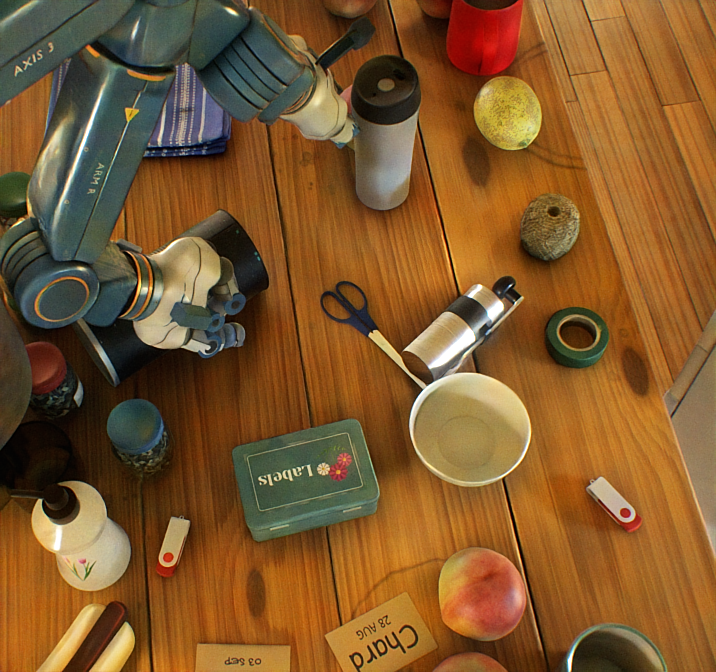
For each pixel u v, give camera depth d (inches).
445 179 49.58
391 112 42.94
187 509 42.63
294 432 41.76
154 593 41.07
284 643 39.81
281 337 46.13
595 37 91.85
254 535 41.06
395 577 40.72
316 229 48.73
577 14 93.27
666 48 90.69
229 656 39.60
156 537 42.16
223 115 51.30
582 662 38.49
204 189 50.28
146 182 50.72
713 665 38.36
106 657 38.33
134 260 36.36
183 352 46.11
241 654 39.61
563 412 43.52
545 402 43.79
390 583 40.62
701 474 55.65
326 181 50.00
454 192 49.19
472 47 50.90
